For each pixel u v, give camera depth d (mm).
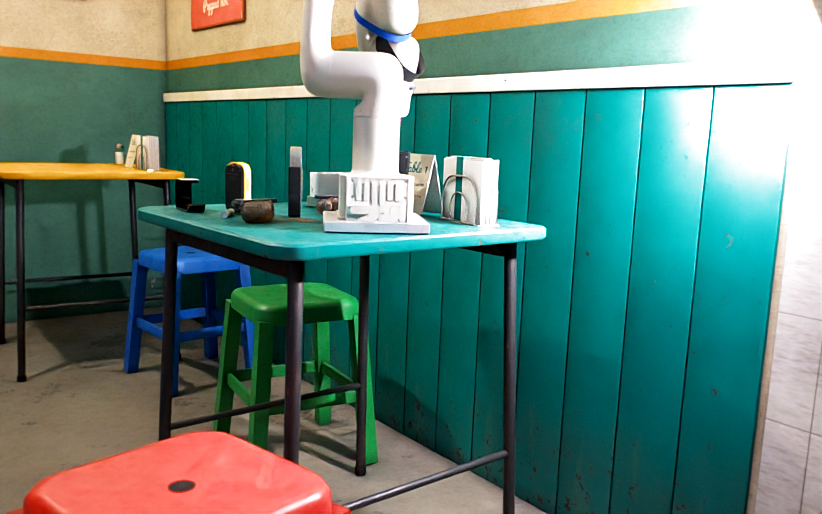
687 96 1443
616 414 1629
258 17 2817
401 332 2225
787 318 1330
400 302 2218
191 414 2348
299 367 1181
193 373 2741
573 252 1691
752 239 1362
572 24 1662
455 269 2013
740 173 1371
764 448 1380
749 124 1351
